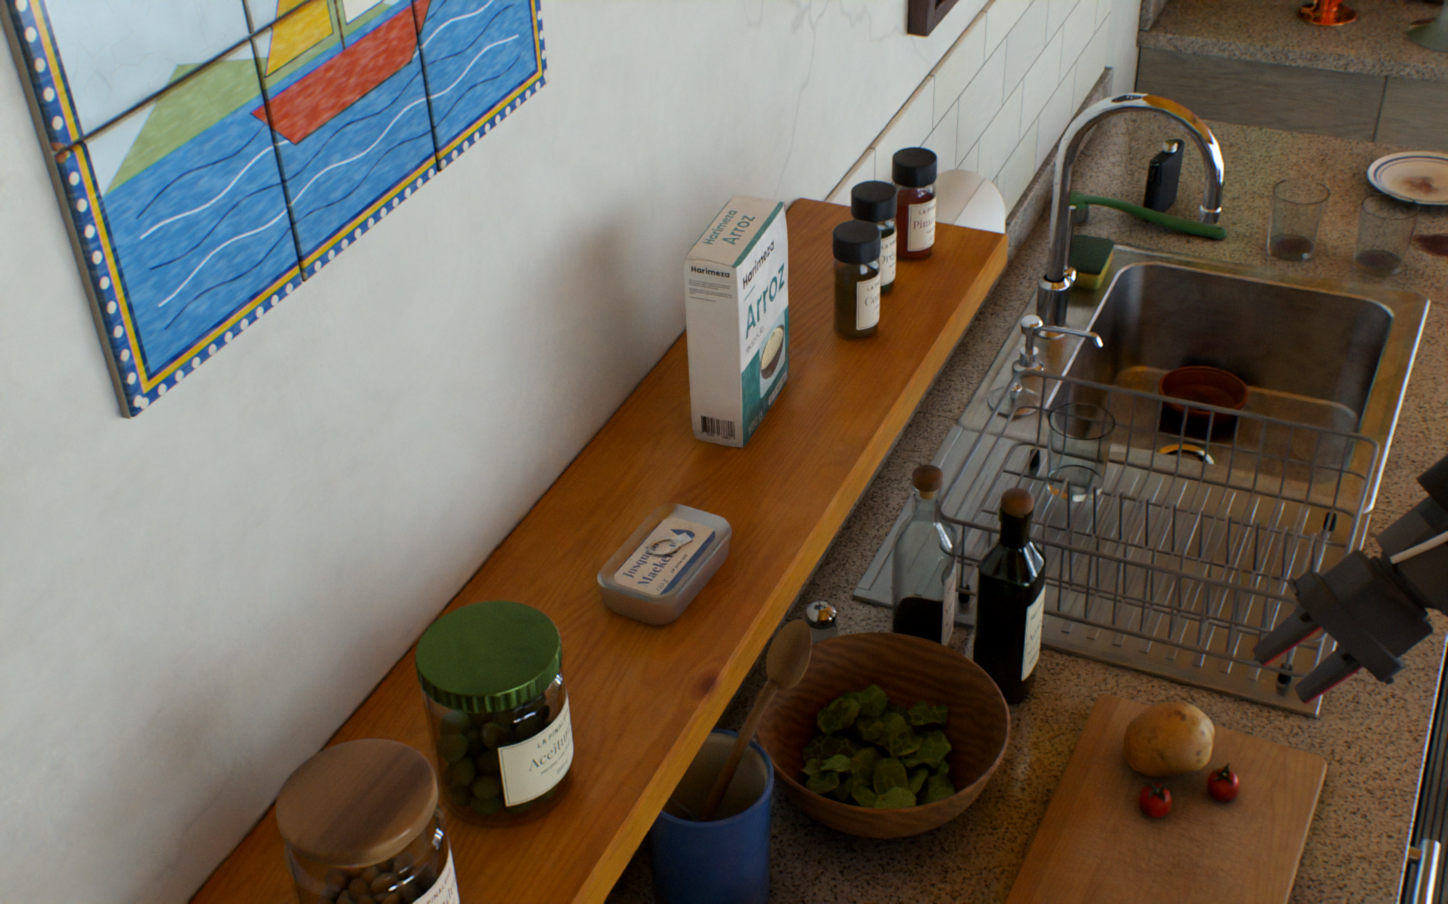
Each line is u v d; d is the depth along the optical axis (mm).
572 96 1342
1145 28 3240
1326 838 1765
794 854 1761
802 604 2059
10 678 933
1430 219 2729
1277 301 2606
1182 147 2740
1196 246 2689
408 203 1169
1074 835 1744
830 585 2085
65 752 984
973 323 2536
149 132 924
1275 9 3296
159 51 918
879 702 1856
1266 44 3178
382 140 1112
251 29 980
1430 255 2645
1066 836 1743
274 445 1092
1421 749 1858
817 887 1728
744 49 1622
